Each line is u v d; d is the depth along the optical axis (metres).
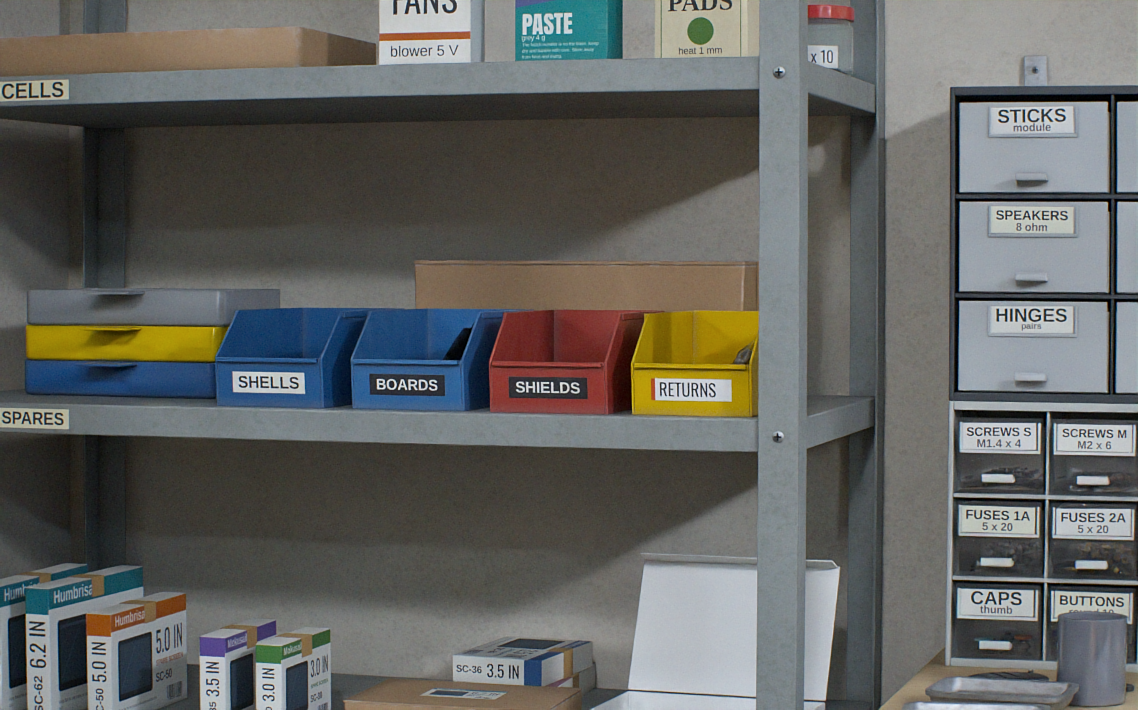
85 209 2.683
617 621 2.575
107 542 2.719
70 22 2.739
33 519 2.678
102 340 2.414
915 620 2.484
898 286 2.479
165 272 2.714
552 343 2.362
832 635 2.321
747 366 2.125
